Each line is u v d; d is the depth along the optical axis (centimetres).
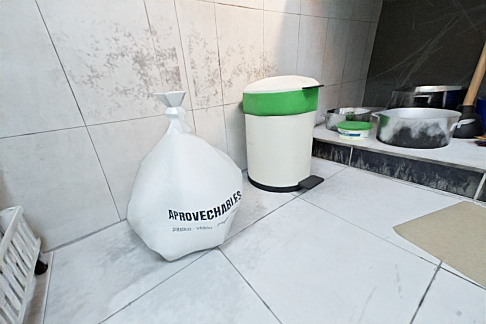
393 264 43.7
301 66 95.2
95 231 60.2
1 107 43.6
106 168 57.4
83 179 54.9
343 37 108.6
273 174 68.6
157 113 61.5
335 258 45.5
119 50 52.3
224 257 47.5
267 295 39.1
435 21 107.1
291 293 39.1
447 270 42.1
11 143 45.8
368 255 45.9
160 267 46.7
